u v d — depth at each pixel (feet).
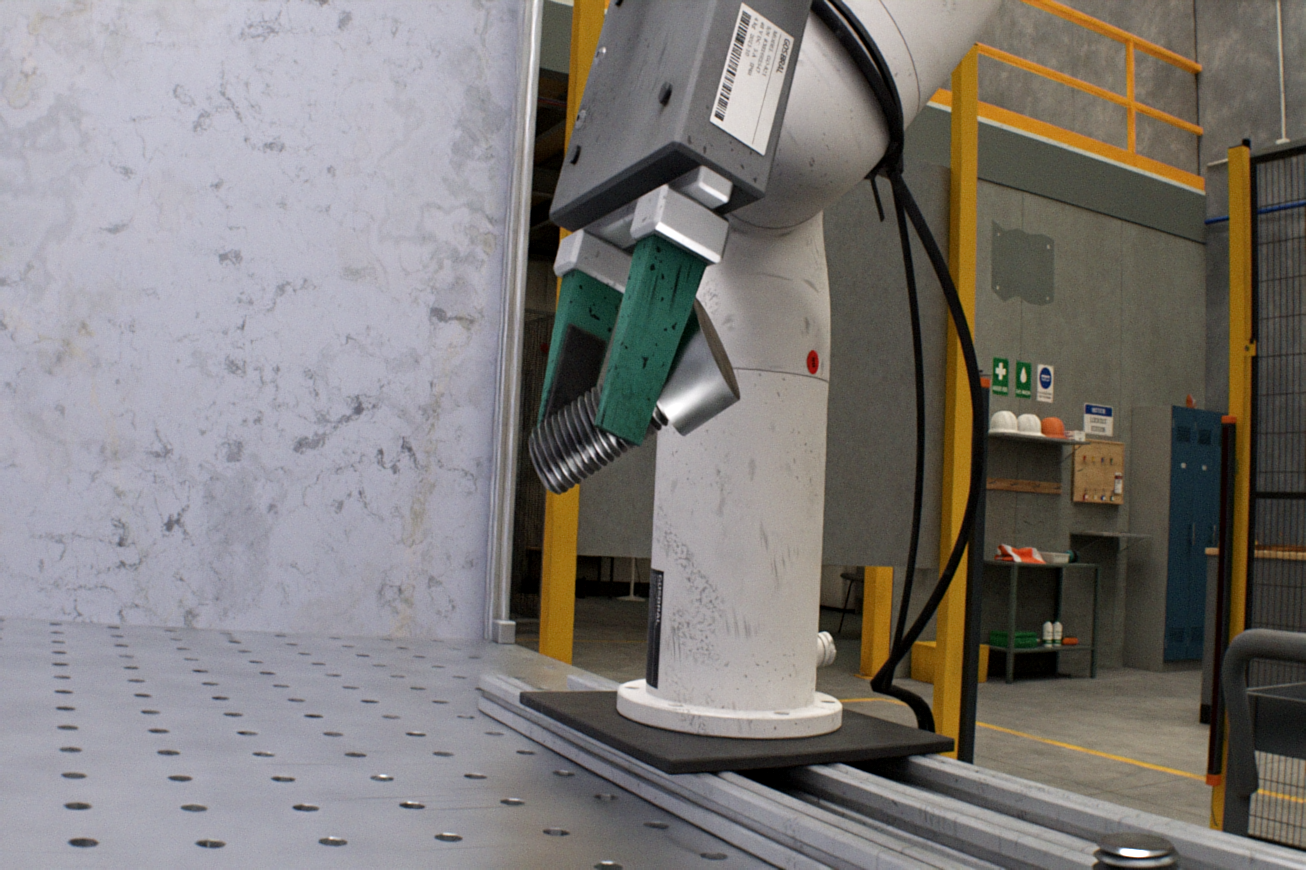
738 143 1.136
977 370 2.055
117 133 3.347
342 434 3.662
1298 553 20.613
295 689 2.626
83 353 3.283
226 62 3.513
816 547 2.116
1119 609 31.495
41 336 3.224
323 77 3.664
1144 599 31.015
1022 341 30.055
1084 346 31.141
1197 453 31.091
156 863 1.352
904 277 9.903
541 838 1.660
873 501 9.670
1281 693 4.121
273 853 1.458
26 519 3.185
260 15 3.568
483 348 3.901
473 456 3.872
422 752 2.136
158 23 3.412
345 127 3.696
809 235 2.211
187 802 1.630
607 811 1.838
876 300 9.757
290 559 3.567
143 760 1.827
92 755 1.807
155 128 3.403
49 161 3.246
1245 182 11.980
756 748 1.893
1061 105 39.694
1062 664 30.394
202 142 3.473
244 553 3.498
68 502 3.247
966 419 9.993
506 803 1.864
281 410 3.570
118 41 3.351
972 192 10.125
